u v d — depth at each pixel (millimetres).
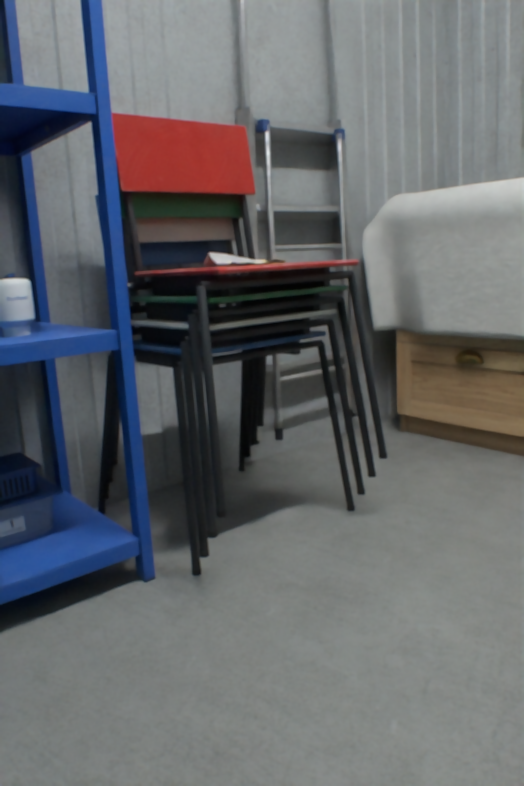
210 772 790
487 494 1649
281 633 1085
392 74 2228
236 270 1173
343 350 2122
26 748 844
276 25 1884
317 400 2195
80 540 1268
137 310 1460
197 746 835
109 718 897
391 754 802
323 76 2027
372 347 2332
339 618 1120
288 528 1512
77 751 835
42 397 1576
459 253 1901
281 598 1199
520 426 1886
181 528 1545
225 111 1810
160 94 1673
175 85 1691
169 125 1454
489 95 2287
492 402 1956
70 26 1494
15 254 1487
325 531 1483
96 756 825
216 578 1289
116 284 1162
